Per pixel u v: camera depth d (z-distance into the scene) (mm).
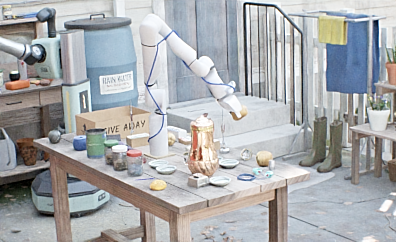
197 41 7348
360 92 6426
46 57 5434
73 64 5443
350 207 5575
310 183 6137
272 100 7424
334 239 5017
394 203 5605
